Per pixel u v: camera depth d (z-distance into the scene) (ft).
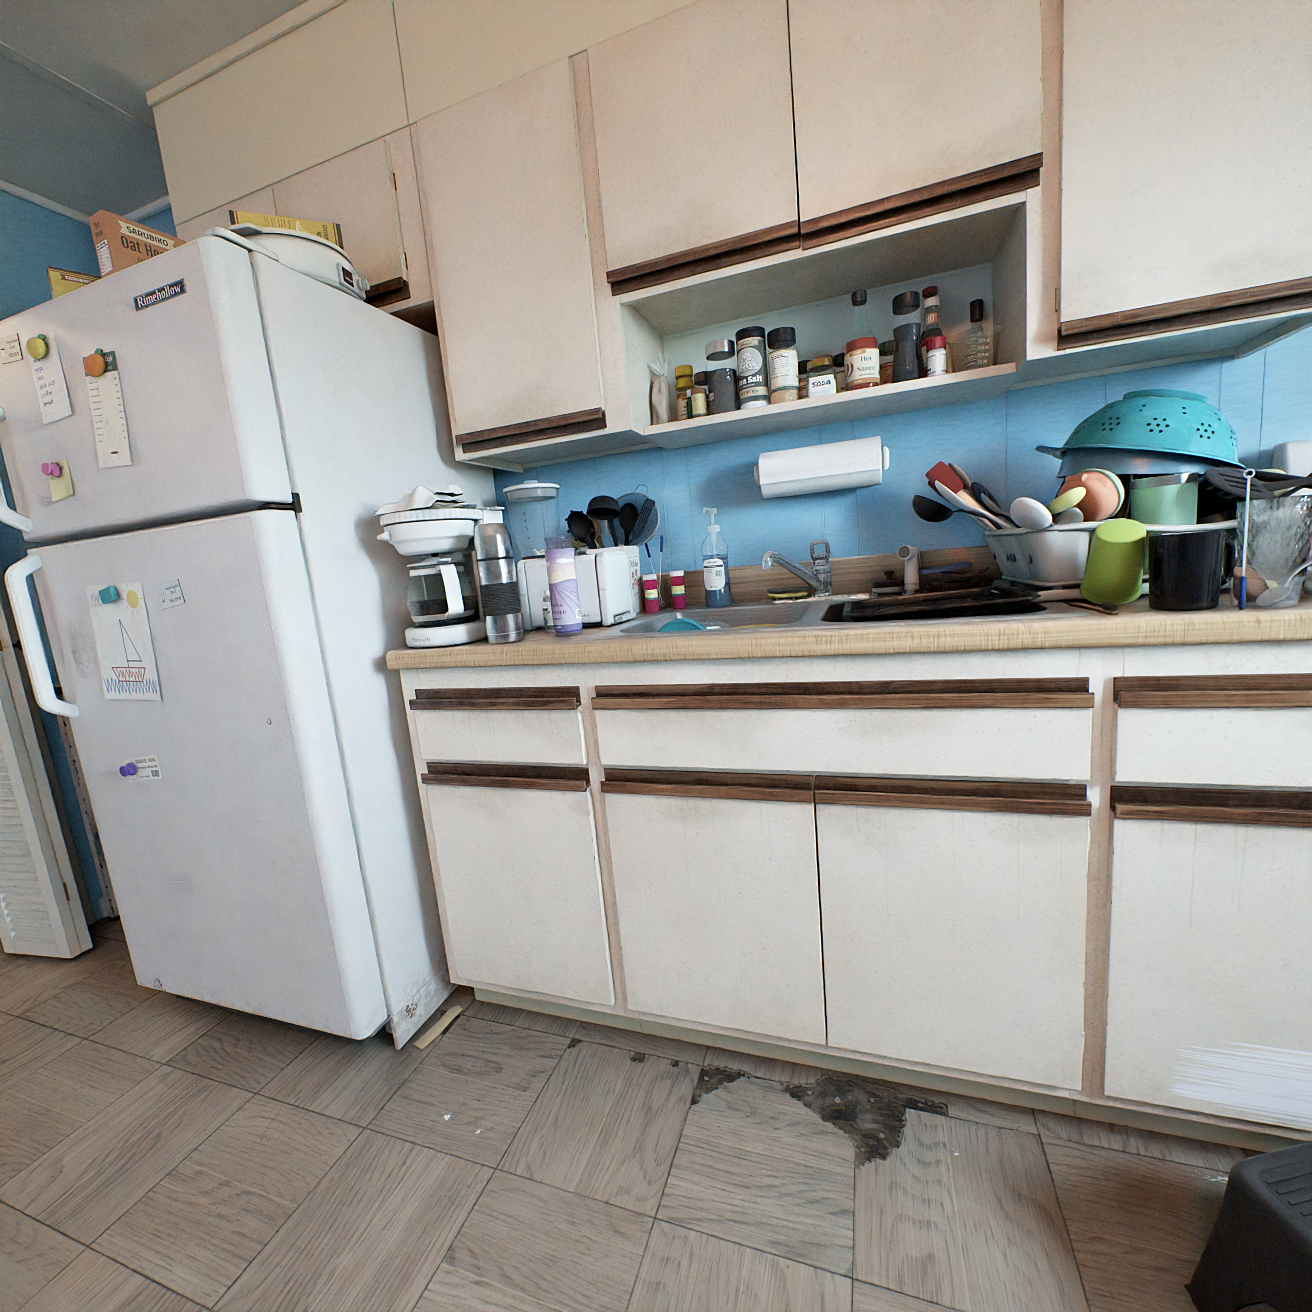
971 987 3.246
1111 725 2.859
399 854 4.480
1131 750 2.797
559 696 3.833
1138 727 2.771
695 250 3.946
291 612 3.706
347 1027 4.118
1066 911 3.017
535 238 4.307
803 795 3.337
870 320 4.610
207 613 3.840
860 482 4.571
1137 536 2.891
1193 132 3.064
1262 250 3.057
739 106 3.735
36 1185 3.649
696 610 5.019
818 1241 2.983
